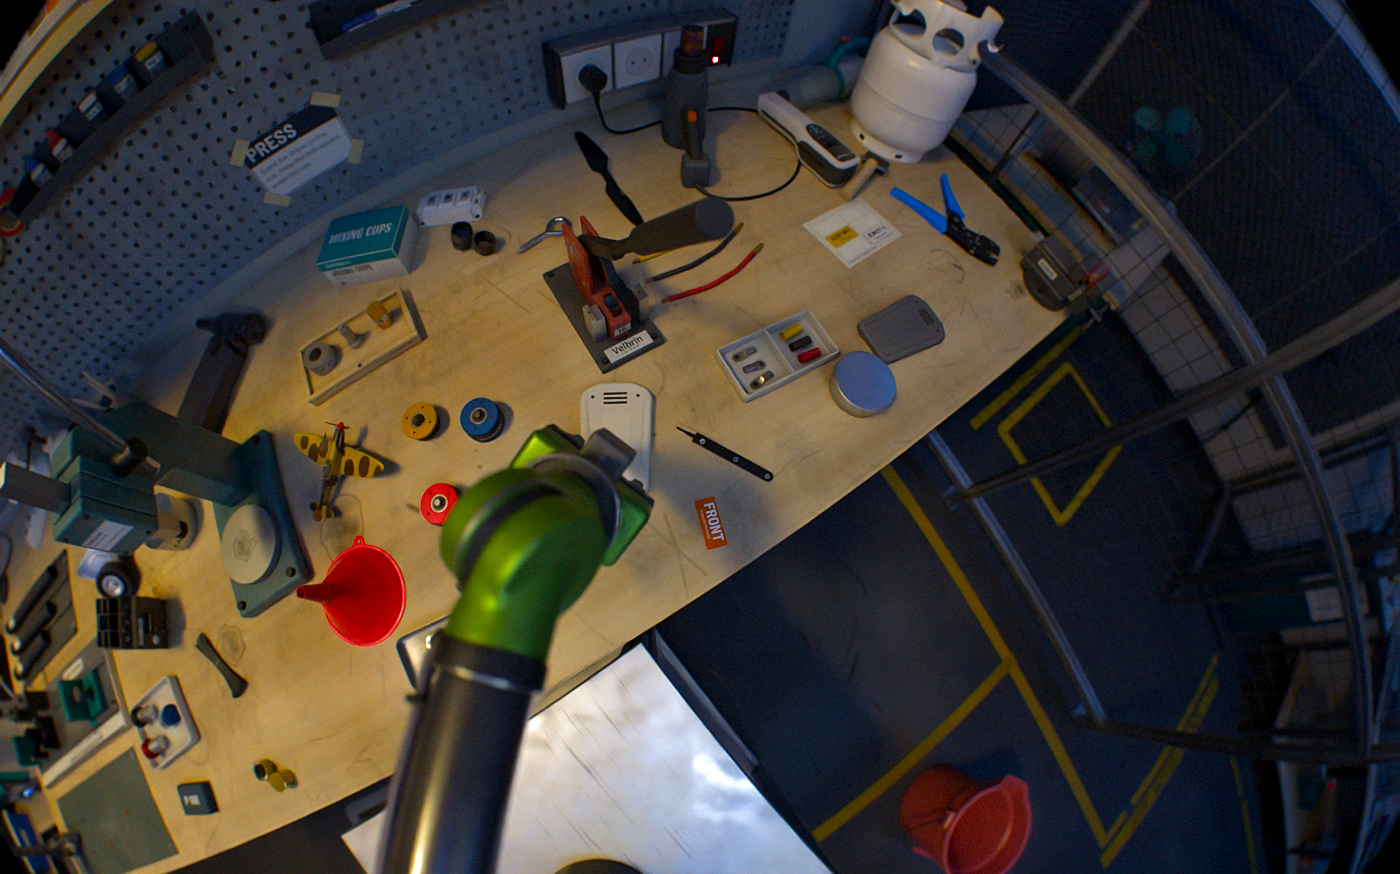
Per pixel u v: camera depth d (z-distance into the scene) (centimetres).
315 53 34.8
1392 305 19.0
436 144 57.7
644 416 52.8
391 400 52.1
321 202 52.8
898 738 125.1
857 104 69.0
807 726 124.9
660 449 53.2
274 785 34.5
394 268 55.7
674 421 54.4
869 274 64.5
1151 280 160.9
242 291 55.2
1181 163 107.4
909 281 65.0
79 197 23.1
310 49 33.9
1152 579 148.9
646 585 48.5
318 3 29.7
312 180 48.9
